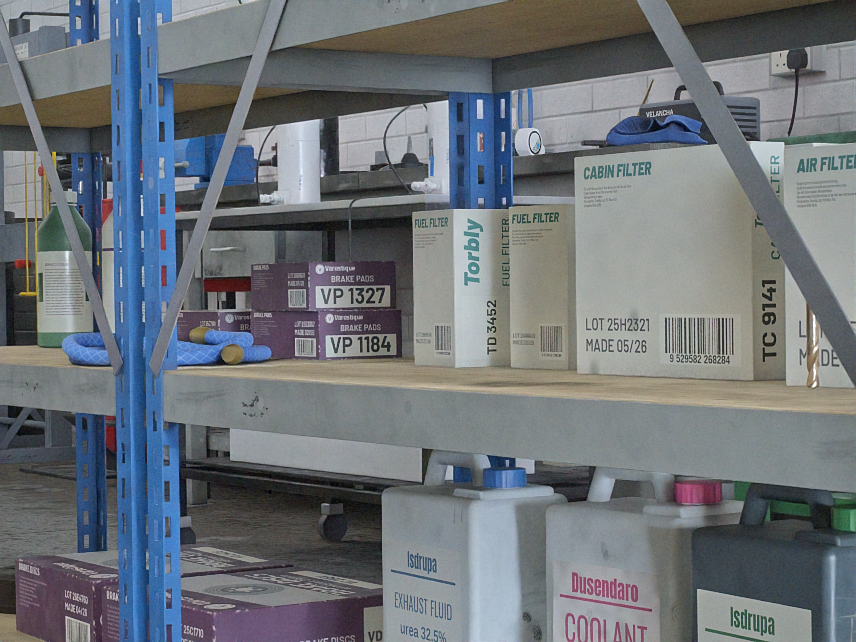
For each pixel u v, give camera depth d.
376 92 2.442
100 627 2.683
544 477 4.271
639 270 1.939
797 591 1.744
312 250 5.565
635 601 1.978
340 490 4.284
